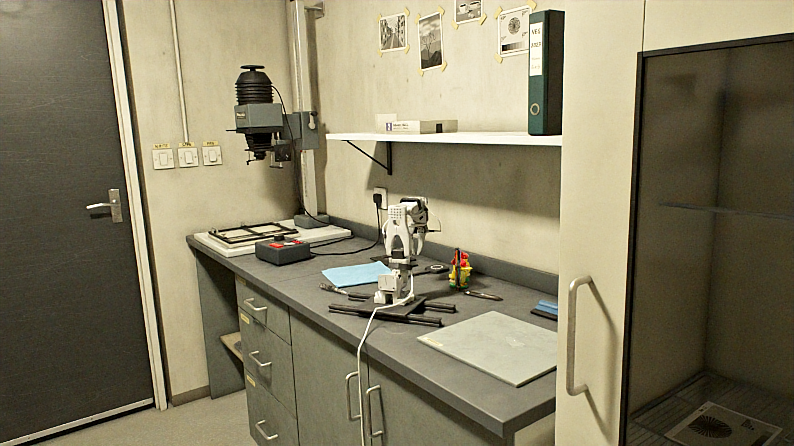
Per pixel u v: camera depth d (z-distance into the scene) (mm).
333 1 2309
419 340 1247
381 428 1301
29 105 2187
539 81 1199
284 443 1881
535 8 1464
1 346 2242
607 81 754
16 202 2205
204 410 2591
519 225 1621
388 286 1410
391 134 1712
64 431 2420
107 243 2421
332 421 1527
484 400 983
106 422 2516
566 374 832
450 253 1880
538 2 1454
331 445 1556
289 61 2735
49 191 2266
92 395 2470
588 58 773
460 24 1706
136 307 2530
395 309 1389
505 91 1593
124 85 2319
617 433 822
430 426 1129
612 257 787
